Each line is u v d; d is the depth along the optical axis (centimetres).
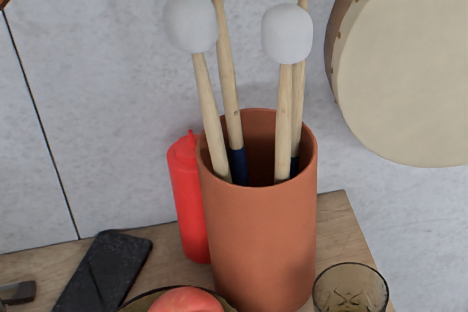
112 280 88.7
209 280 91.4
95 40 74.6
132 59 77.7
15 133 79.0
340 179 102.3
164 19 59.0
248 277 82.3
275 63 84.5
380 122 89.1
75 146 82.9
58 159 83.4
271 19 59.1
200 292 79.7
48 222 89.4
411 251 120.7
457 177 111.2
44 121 79.2
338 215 100.6
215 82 83.4
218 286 87.1
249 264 80.5
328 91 90.3
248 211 74.4
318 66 87.0
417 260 123.2
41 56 73.8
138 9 73.9
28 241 90.4
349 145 98.2
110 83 78.8
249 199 73.1
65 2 70.8
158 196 92.7
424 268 125.7
